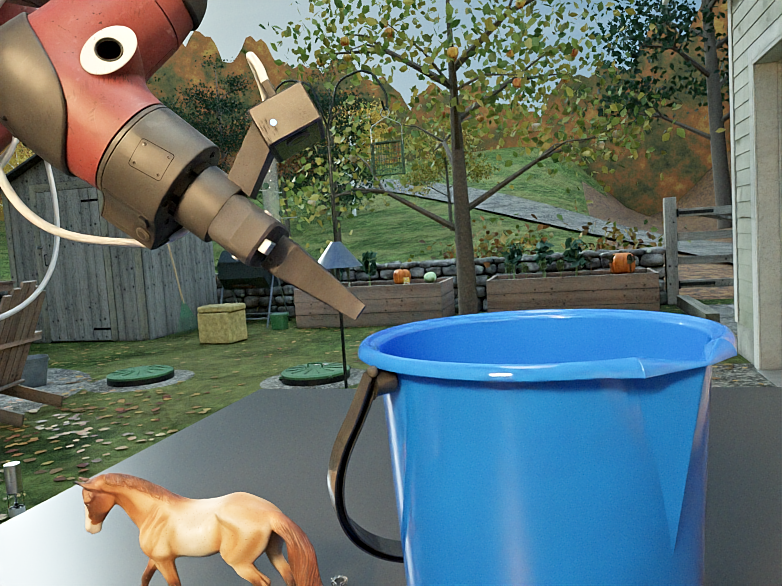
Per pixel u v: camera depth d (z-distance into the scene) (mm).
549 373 369
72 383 5645
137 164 470
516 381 373
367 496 888
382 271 9183
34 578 719
